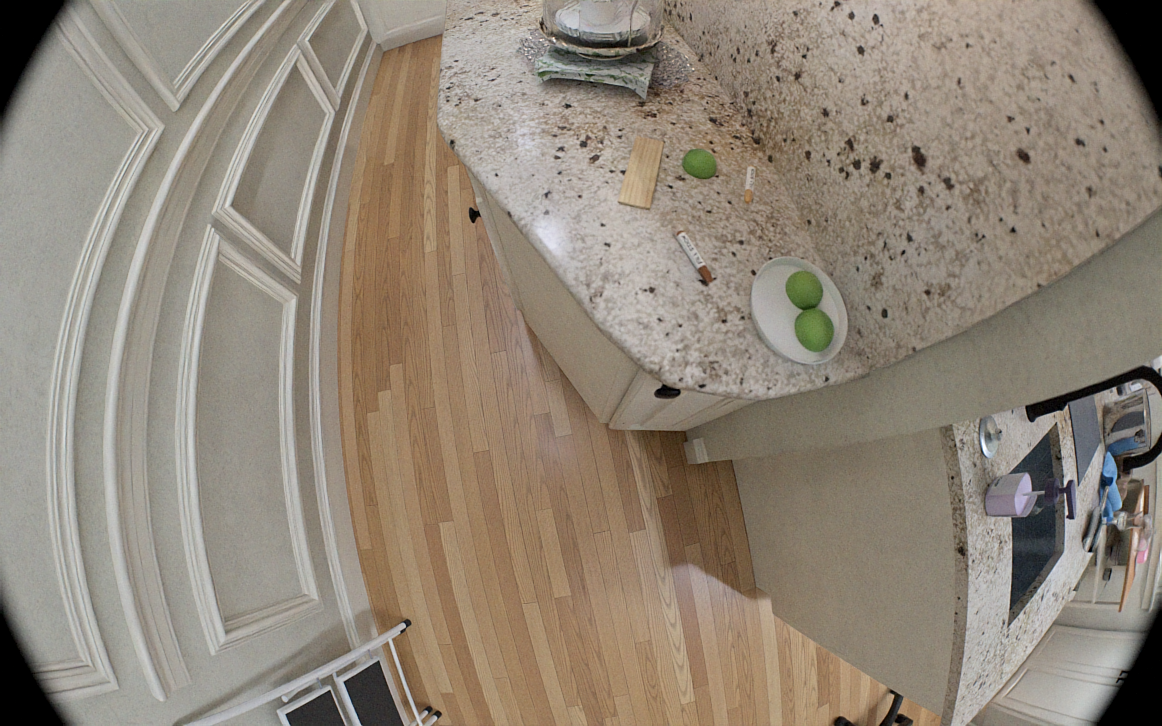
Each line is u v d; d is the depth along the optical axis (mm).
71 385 240
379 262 1463
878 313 340
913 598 413
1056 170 90
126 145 326
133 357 419
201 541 500
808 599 779
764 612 1095
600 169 456
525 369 1338
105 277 339
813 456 752
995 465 342
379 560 1151
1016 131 112
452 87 516
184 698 254
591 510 1211
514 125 482
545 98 499
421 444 1267
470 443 1270
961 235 205
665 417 879
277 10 746
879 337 345
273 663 564
